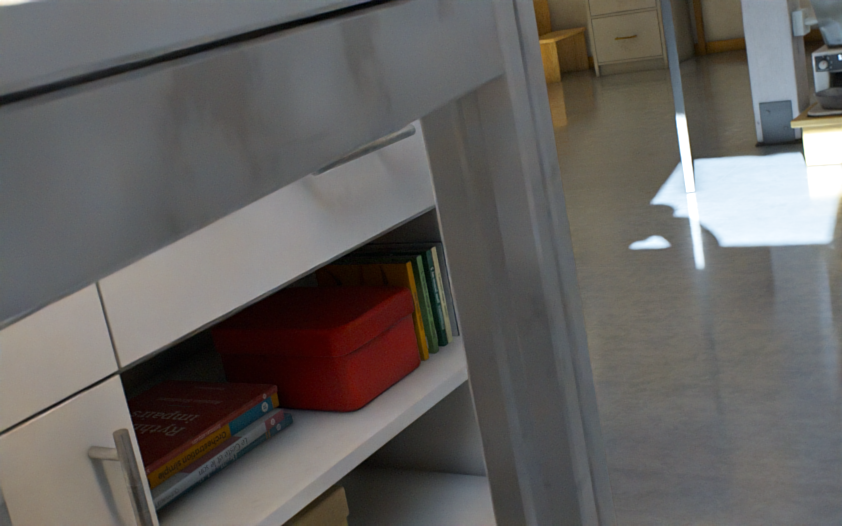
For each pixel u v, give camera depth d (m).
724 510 1.538
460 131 0.446
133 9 0.233
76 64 0.217
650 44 5.916
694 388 1.945
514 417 0.477
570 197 3.498
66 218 0.214
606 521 0.500
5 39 0.201
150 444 1.203
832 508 1.492
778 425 1.752
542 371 0.461
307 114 0.297
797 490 1.553
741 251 2.643
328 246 1.154
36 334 0.864
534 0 6.539
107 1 0.226
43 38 0.209
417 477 1.627
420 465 1.645
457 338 1.501
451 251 0.461
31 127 0.208
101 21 0.224
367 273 1.445
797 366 1.953
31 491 0.858
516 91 0.434
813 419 1.749
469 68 0.399
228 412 1.251
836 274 2.367
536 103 0.456
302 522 1.269
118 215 0.228
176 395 1.338
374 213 1.219
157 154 0.240
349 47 0.320
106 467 0.917
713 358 2.057
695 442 1.749
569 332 0.478
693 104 4.708
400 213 1.259
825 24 5.847
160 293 0.968
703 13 6.152
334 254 1.162
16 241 0.203
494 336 0.465
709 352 2.088
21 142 0.205
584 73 6.365
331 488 1.331
